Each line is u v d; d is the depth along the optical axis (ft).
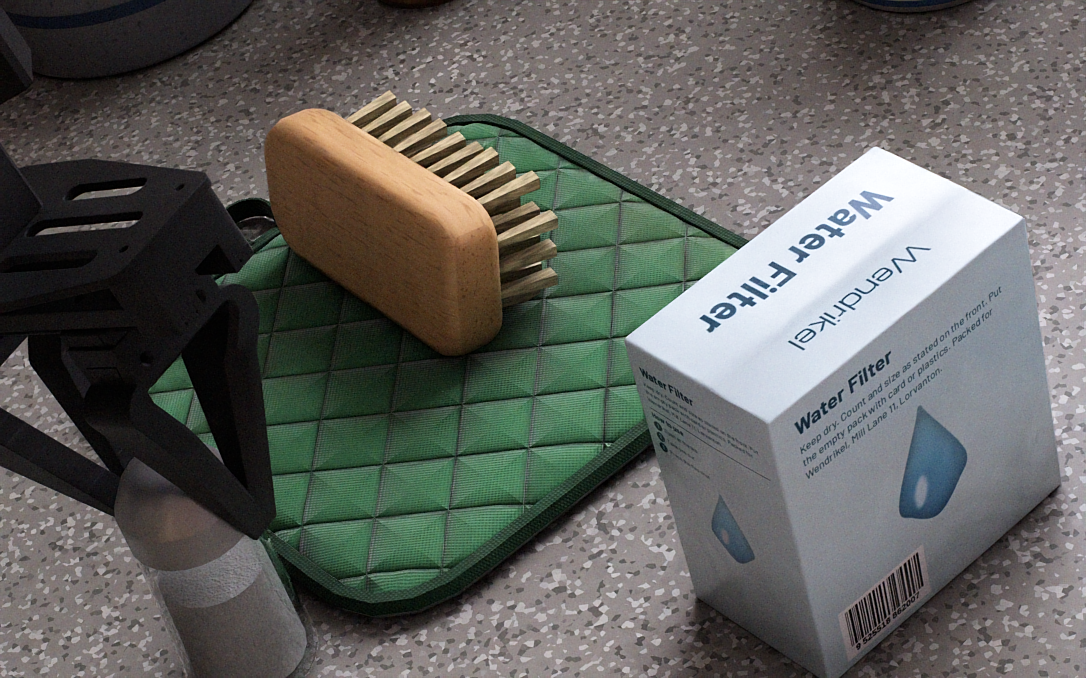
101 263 2.131
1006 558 2.475
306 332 2.909
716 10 3.250
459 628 2.571
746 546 2.358
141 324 2.164
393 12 3.411
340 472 2.729
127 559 2.752
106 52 3.415
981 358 2.346
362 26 3.403
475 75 3.263
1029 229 2.815
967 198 2.342
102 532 2.792
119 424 2.237
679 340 2.287
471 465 2.693
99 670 2.639
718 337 2.278
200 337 2.336
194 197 2.157
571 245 2.920
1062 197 2.842
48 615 2.716
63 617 2.708
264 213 3.134
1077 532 2.478
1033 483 2.491
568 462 2.668
